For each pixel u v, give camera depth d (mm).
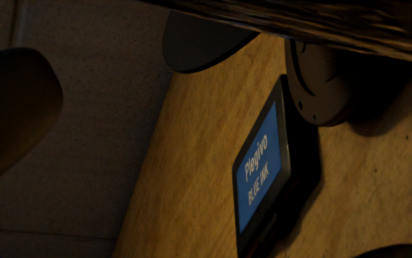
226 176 710
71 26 903
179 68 449
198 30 452
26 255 1207
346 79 438
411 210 410
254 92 663
